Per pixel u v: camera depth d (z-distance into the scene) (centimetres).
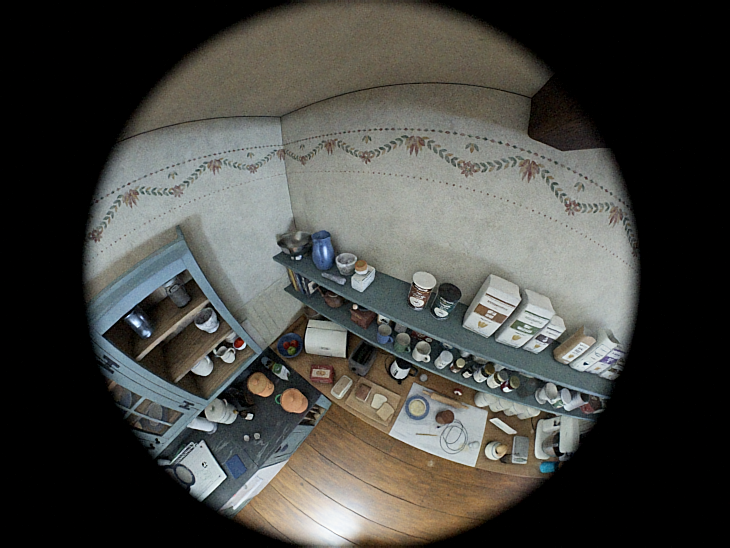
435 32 10.7
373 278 85.9
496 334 55.7
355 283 78.5
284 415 87.7
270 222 94.8
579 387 25.9
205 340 56.1
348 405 98.1
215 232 65.8
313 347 126.4
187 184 44.8
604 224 19.6
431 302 74.4
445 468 93.9
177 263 35.0
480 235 53.7
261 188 80.1
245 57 14.2
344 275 89.9
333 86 39.6
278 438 73.5
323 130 62.1
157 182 32.5
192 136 36.6
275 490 71.8
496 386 58.7
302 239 109.9
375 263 92.0
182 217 48.2
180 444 43.1
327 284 83.9
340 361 126.9
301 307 151.9
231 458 52.3
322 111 56.1
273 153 76.1
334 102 51.2
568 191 25.8
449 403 91.3
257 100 39.2
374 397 100.9
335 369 121.0
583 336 29.0
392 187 63.3
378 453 117.1
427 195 57.5
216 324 62.4
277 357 125.0
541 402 45.1
